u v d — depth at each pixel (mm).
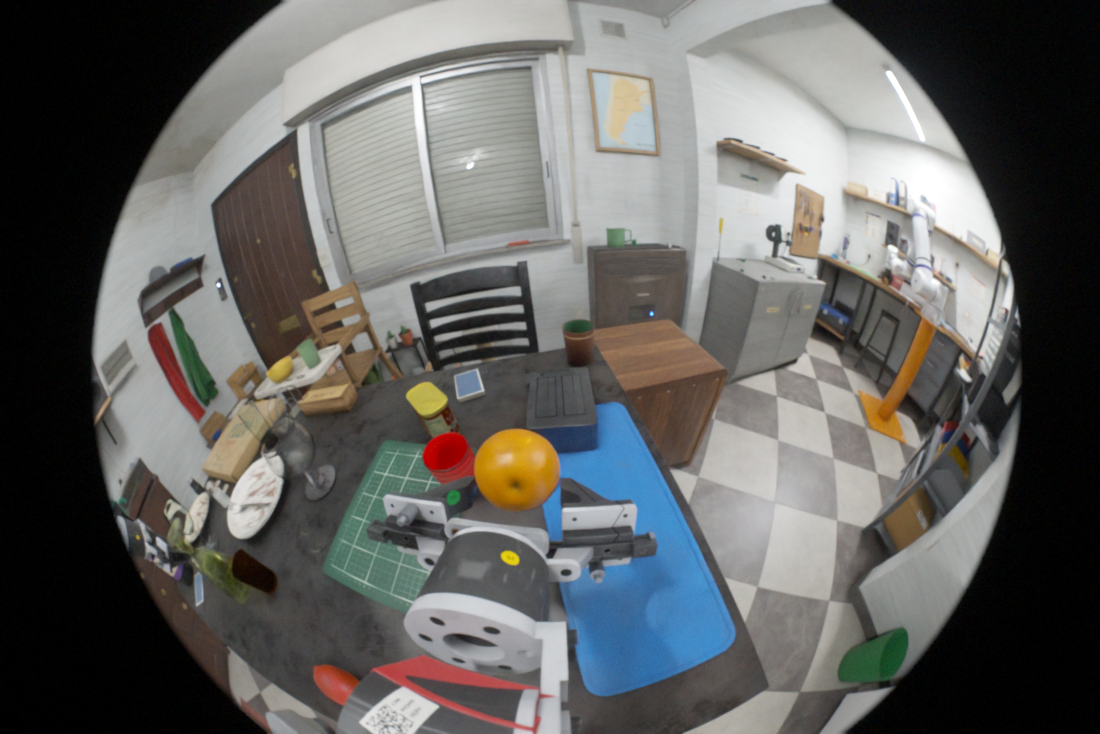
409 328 1520
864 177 903
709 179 1134
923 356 577
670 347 937
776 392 1468
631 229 1420
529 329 977
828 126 803
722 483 1044
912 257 571
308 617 155
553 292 1581
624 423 465
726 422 1342
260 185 645
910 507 308
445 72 699
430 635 59
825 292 1982
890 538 364
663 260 1396
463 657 60
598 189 1254
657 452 410
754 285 1189
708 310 1674
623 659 167
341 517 321
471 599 65
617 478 376
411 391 472
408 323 1500
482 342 997
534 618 68
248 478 325
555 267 1491
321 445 459
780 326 1371
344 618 179
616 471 386
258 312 1104
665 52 682
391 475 397
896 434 826
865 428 1004
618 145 1098
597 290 1445
